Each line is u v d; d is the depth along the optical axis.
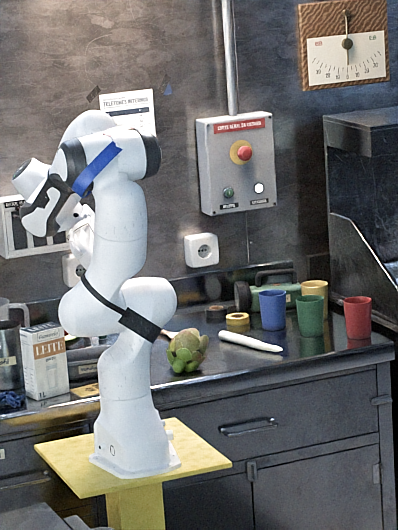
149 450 3.294
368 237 4.394
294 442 3.902
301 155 4.389
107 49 4.108
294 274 4.282
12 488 3.591
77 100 4.103
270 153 4.269
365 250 4.162
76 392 3.684
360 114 4.245
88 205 4.174
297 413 3.889
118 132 3.226
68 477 3.303
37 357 3.627
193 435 3.505
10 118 4.044
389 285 4.067
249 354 3.901
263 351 3.918
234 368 3.796
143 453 3.290
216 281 4.340
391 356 3.932
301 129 4.373
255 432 3.811
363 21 4.362
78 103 4.106
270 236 4.403
